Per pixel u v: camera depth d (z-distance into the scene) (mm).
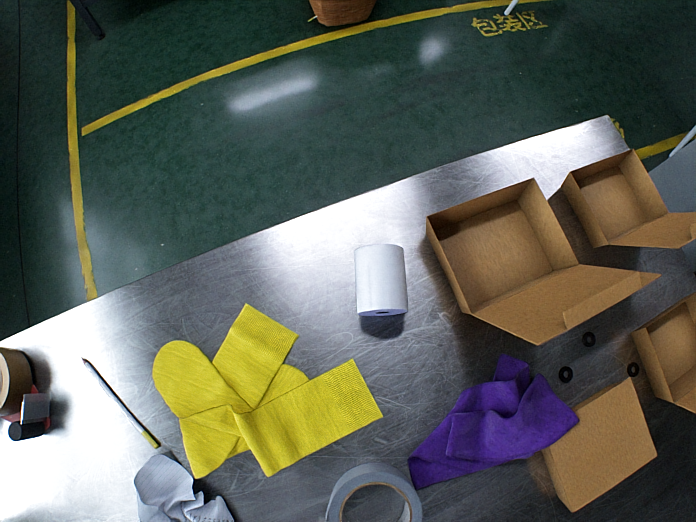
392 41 1564
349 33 1572
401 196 554
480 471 462
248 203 1363
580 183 566
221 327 504
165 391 479
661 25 1697
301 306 513
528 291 456
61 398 472
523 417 432
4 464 443
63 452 453
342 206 549
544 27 1627
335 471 462
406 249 535
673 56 1637
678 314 516
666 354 500
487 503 452
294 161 1406
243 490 452
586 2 1705
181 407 470
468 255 533
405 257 532
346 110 1465
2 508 427
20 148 1429
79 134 1441
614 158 542
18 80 1535
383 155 1417
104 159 1408
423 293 520
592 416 435
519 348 503
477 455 456
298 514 447
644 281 343
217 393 472
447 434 460
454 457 450
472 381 492
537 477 459
